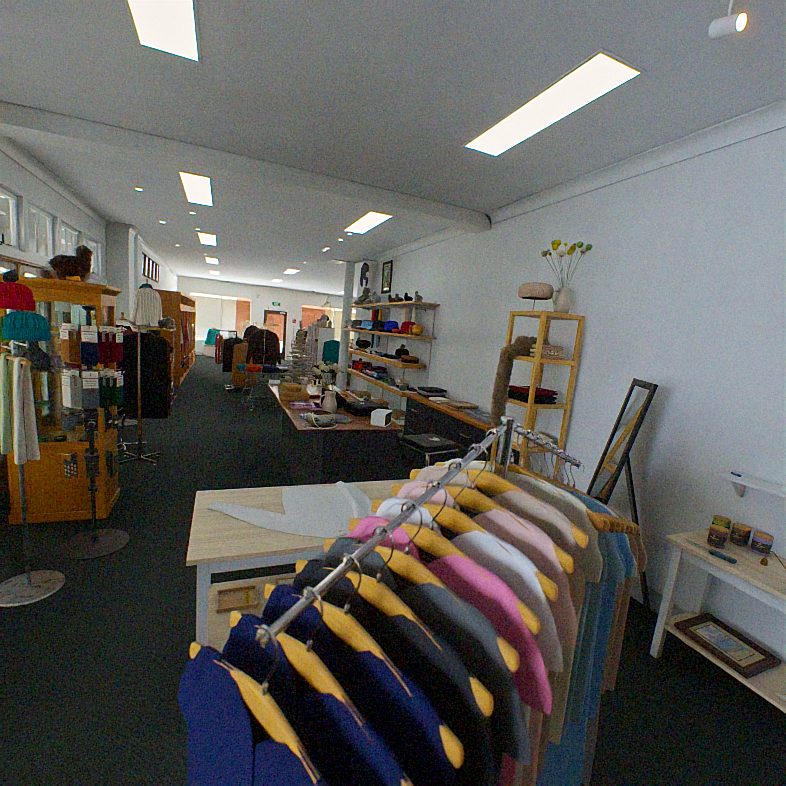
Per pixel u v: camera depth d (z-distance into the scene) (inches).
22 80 101.29
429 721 19.86
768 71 73.93
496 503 31.90
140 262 318.66
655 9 63.27
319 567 29.55
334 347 384.12
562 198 140.10
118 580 99.44
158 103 107.64
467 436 159.18
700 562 82.71
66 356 99.53
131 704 68.41
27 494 119.35
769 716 77.45
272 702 20.05
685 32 67.16
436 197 162.45
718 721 75.53
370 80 89.48
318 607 25.53
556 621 28.83
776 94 80.00
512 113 96.51
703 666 89.13
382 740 18.83
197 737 25.96
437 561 28.93
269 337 306.72
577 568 30.49
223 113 110.14
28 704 66.39
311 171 147.06
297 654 22.64
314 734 21.64
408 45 77.25
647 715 75.66
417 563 27.07
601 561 33.42
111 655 77.73
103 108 112.85
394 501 35.09
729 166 93.49
